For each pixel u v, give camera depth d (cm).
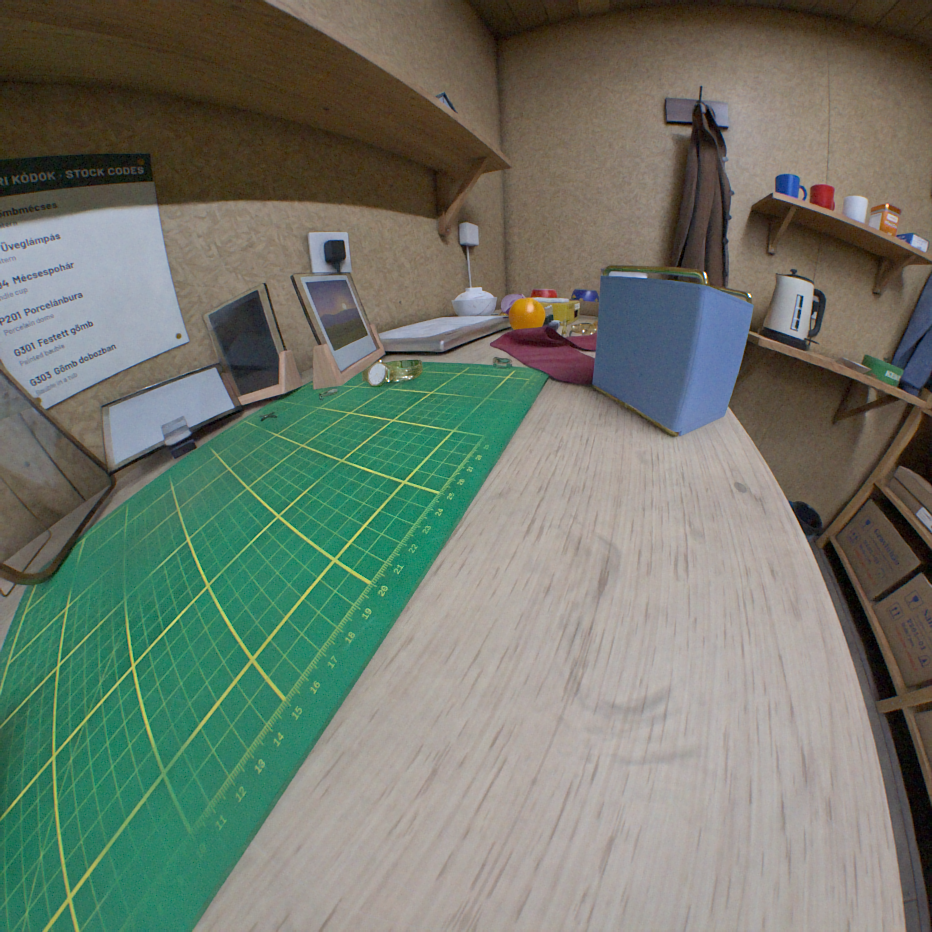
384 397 21.2
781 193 29.3
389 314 51.1
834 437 58.0
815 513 65.6
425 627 6.5
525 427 16.6
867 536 43.6
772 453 78.8
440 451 14.0
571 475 12.5
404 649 5.9
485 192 66.2
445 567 8.5
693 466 12.4
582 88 38.5
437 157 37.9
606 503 10.8
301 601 6.4
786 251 42.3
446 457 13.5
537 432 16.0
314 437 15.9
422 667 5.4
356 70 10.0
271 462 13.4
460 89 35.0
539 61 34.4
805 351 43.5
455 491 11.4
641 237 66.9
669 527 9.2
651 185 54.0
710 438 14.6
